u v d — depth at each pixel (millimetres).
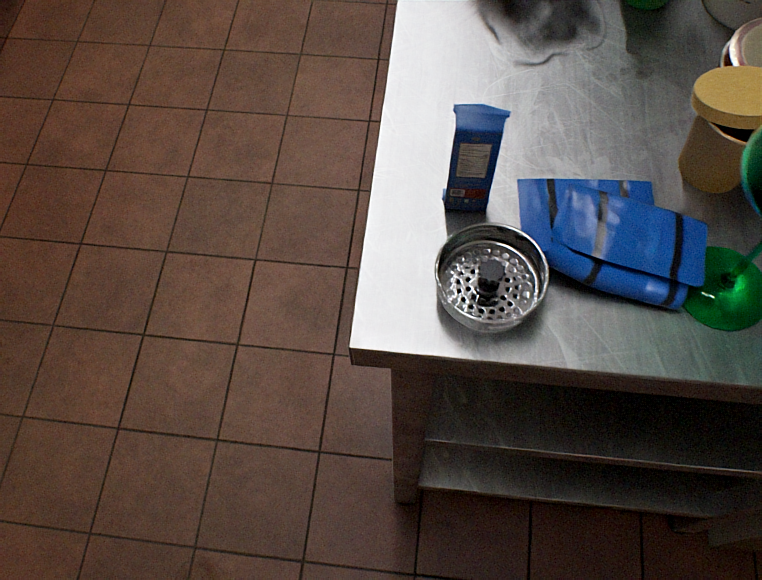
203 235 1554
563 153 596
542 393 841
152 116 1709
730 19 647
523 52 648
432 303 538
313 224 1558
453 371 544
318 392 1386
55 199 1609
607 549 1240
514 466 1116
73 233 1566
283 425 1358
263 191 1601
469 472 1114
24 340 1453
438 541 1255
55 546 1268
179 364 1420
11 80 1777
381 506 1285
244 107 1712
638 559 1230
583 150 597
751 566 1218
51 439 1358
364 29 1817
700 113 516
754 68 532
